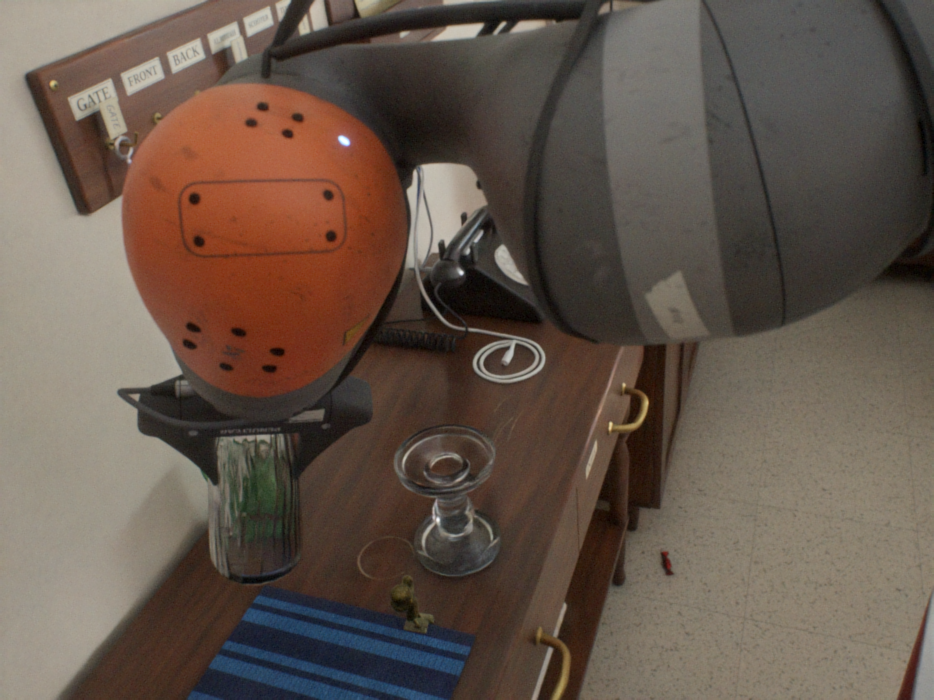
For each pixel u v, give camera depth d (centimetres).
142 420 53.5
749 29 27.8
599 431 114.8
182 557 97.7
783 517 191.2
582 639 147.2
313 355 38.8
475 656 80.7
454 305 132.5
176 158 32.5
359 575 90.5
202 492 99.8
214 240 32.4
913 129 27.7
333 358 41.3
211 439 58.5
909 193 28.7
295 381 42.4
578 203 29.1
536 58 30.9
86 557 83.3
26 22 69.9
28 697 78.5
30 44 70.5
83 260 78.6
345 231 33.7
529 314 128.6
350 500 100.4
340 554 93.3
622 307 31.0
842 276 29.2
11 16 68.5
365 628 84.2
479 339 127.0
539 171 29.7
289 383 42.4
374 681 79.0
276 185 32.4
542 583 92.6
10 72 69.0
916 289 264.9
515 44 32.9
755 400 226.8
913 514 188.4
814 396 225.9
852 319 254.5
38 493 76.8
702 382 235.6
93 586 84.7
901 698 99.2
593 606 152.8
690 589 177.0
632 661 164.0
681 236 28.5
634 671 162.2
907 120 27.5
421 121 41.1
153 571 93.1
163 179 32.4
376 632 83.6
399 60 39.6
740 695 156.0
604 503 200.2
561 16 30.8
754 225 27.7
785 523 189.7
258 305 34.4
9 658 75.9
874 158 27.3
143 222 32.8
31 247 72.9
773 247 28.0
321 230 33.1
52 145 73.8
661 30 29.1
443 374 120.2
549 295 32.7
